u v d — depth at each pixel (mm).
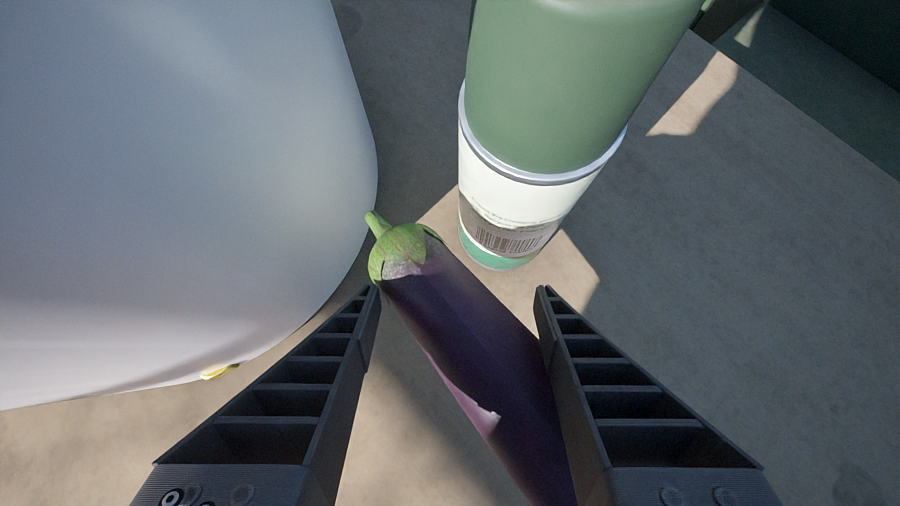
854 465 195
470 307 124
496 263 209
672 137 250
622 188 240
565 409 100
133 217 82
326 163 149
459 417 204
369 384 209
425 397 207
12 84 54
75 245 76
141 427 204
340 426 93
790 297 220
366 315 118
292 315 192
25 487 196
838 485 193
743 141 249
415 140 252
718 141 249
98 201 74
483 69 87
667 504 67
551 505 112
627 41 66
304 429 84
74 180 68
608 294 221
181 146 83
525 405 114
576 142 95
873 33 354
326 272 193
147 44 67
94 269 83
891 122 357
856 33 363
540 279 224
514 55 76
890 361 209
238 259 123
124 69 66
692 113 255
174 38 72
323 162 146
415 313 127
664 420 83
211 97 85
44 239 70
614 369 101
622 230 233
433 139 252
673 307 219
